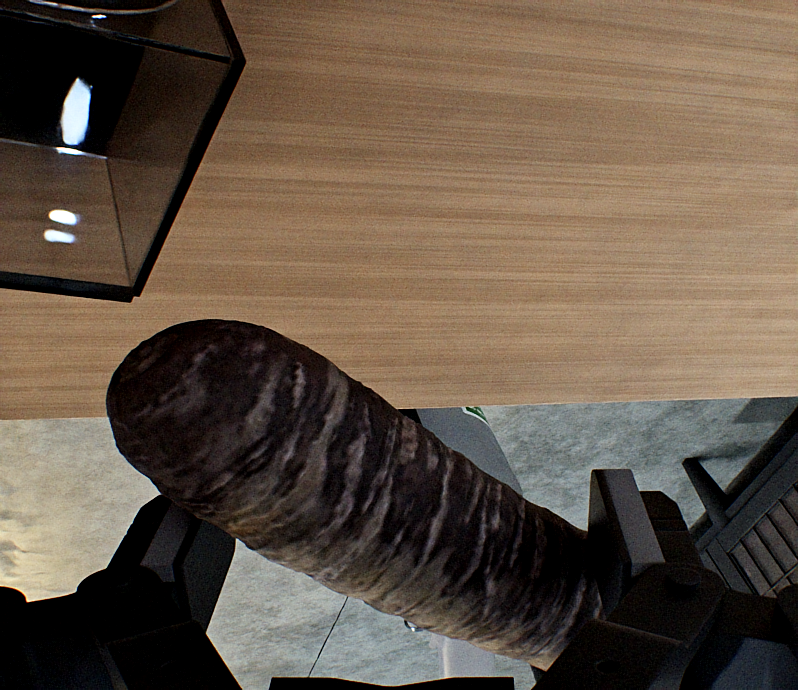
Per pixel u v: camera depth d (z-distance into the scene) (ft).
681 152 1.179
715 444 7.244
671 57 1.067
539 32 1.004
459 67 1.015
